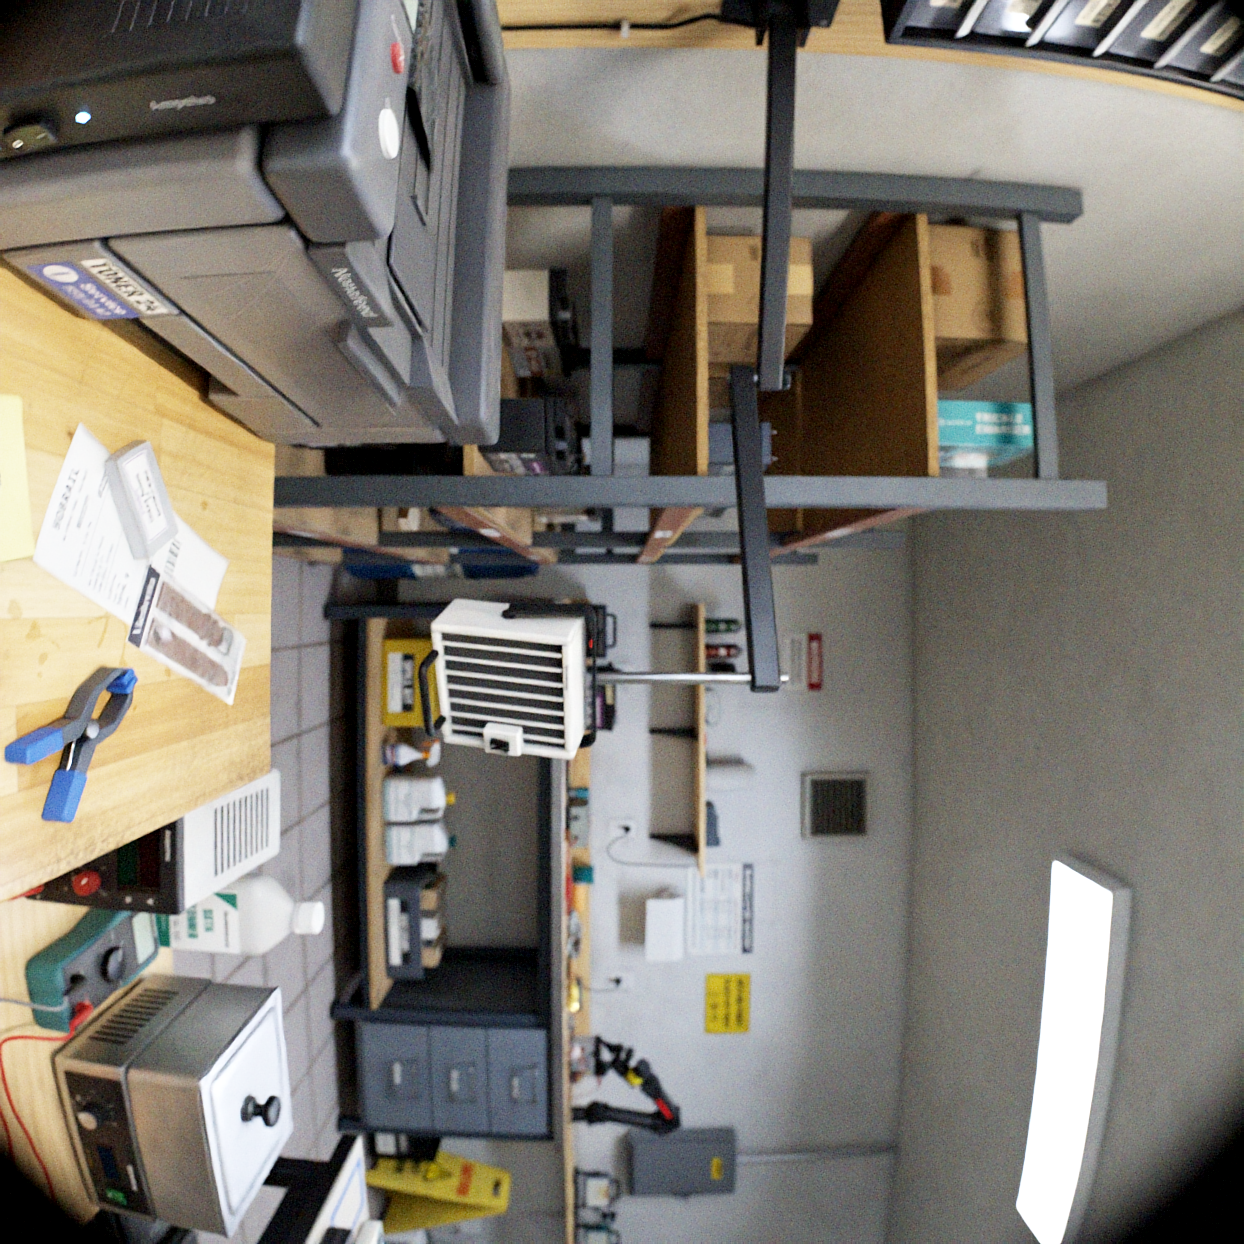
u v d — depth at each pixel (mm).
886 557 3289
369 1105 2595
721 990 3213
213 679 487
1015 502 1009
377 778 2735
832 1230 3166
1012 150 954
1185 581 1614
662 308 1484
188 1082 543
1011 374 1960
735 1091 3198
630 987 3214
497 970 3062
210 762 488
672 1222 3171
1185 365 1592
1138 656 1783
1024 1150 2112
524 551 1929
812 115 908
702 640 3037
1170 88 755
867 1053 3203
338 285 323
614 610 3282
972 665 2712
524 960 3145
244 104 225
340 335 361
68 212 257
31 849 317
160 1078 544
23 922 541
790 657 3269
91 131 229
